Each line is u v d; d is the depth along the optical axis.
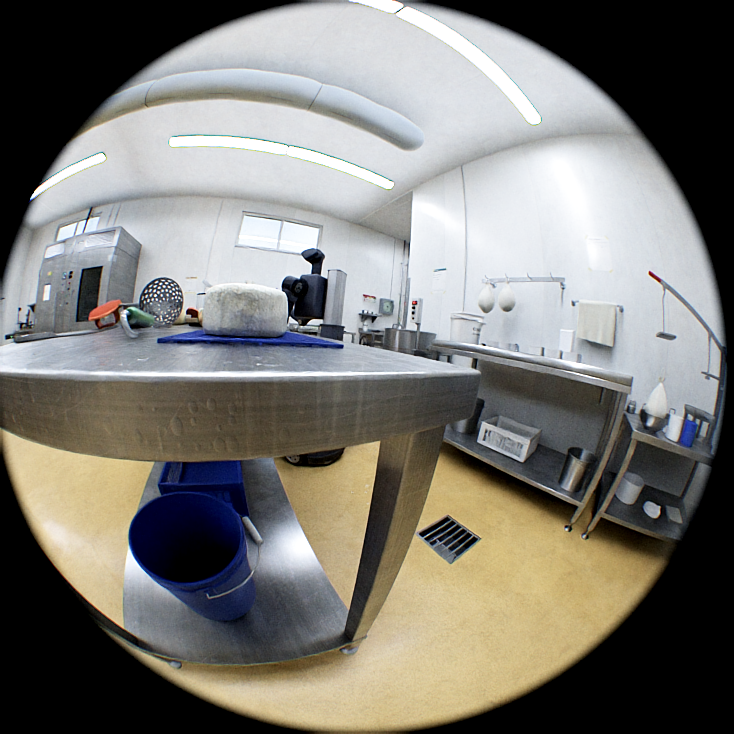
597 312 0.972
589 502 0.802
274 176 2.479
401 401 0.123
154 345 0.128
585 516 0.700
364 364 0.134
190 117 0.833
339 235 4.132
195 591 0.175
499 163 1.478
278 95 0.756
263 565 0.448
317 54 0.473
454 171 2.024
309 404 0.096
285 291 1.223
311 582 0.425
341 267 4.301
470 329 1.506
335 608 0.348
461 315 1.520
